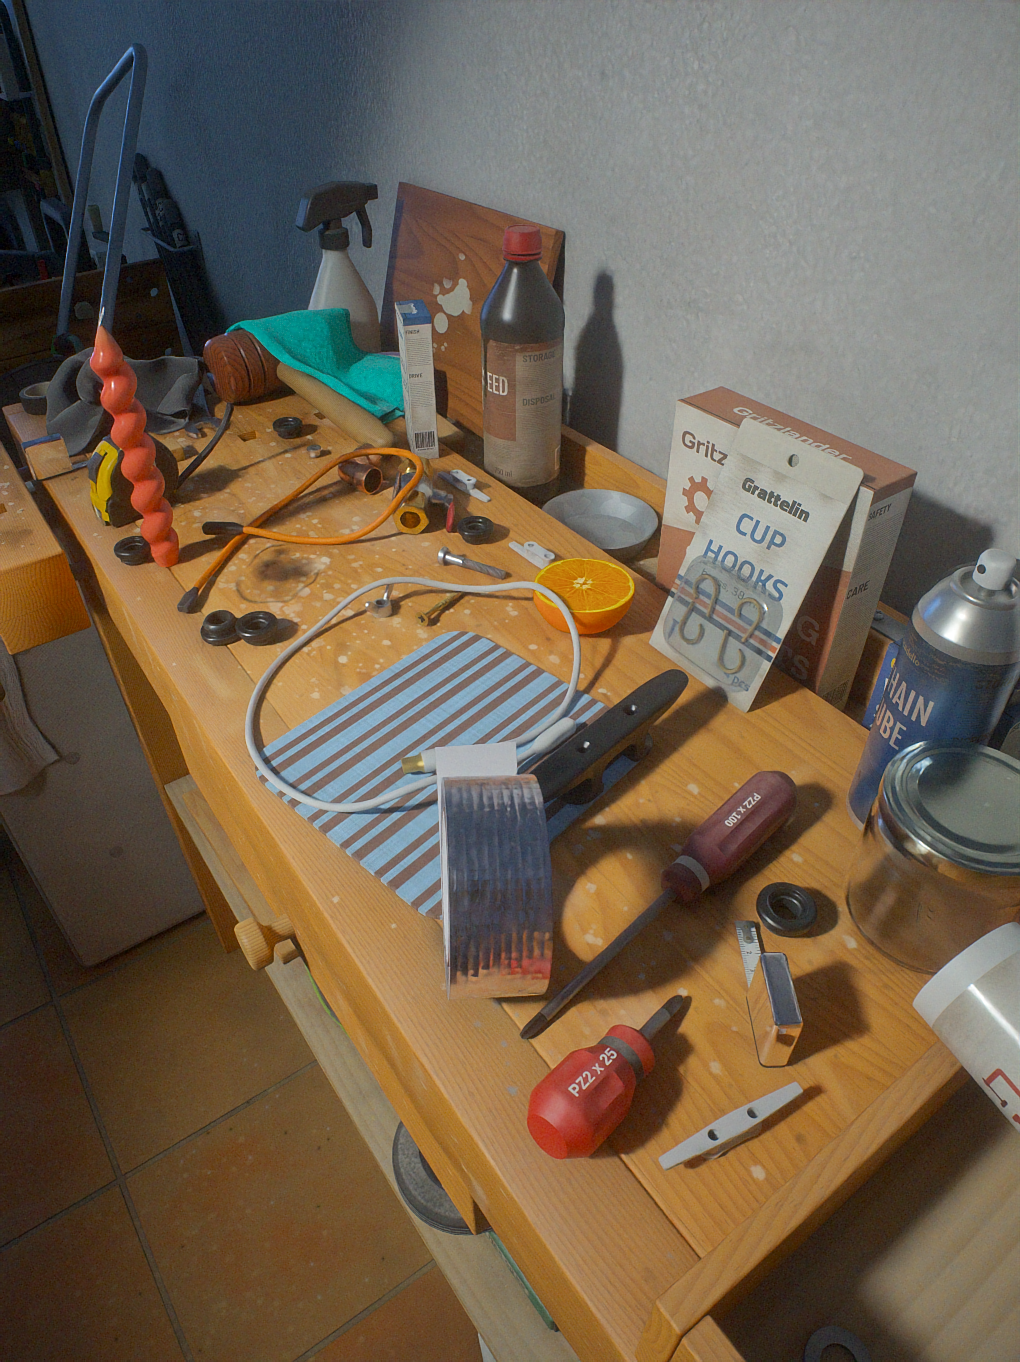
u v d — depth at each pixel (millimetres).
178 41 1410
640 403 844
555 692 578
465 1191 445
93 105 1553
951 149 519
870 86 546
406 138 988
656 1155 360
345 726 555
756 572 552
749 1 586
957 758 410
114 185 2031
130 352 1810
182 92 1477
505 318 748
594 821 499
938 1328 302
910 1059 389
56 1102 1221
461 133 900
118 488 734
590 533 819
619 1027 382
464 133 896
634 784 520
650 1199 347
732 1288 262
